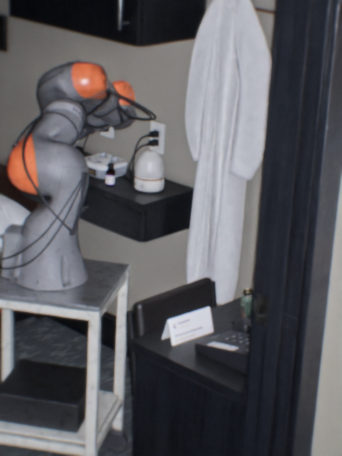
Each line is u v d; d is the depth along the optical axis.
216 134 3.892
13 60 4.717
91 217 4.161
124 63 4.266
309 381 2.568
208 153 3.924
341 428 2.777
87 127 4.177
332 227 2.460
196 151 4.043
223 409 2.848
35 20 4.056
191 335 3.066
